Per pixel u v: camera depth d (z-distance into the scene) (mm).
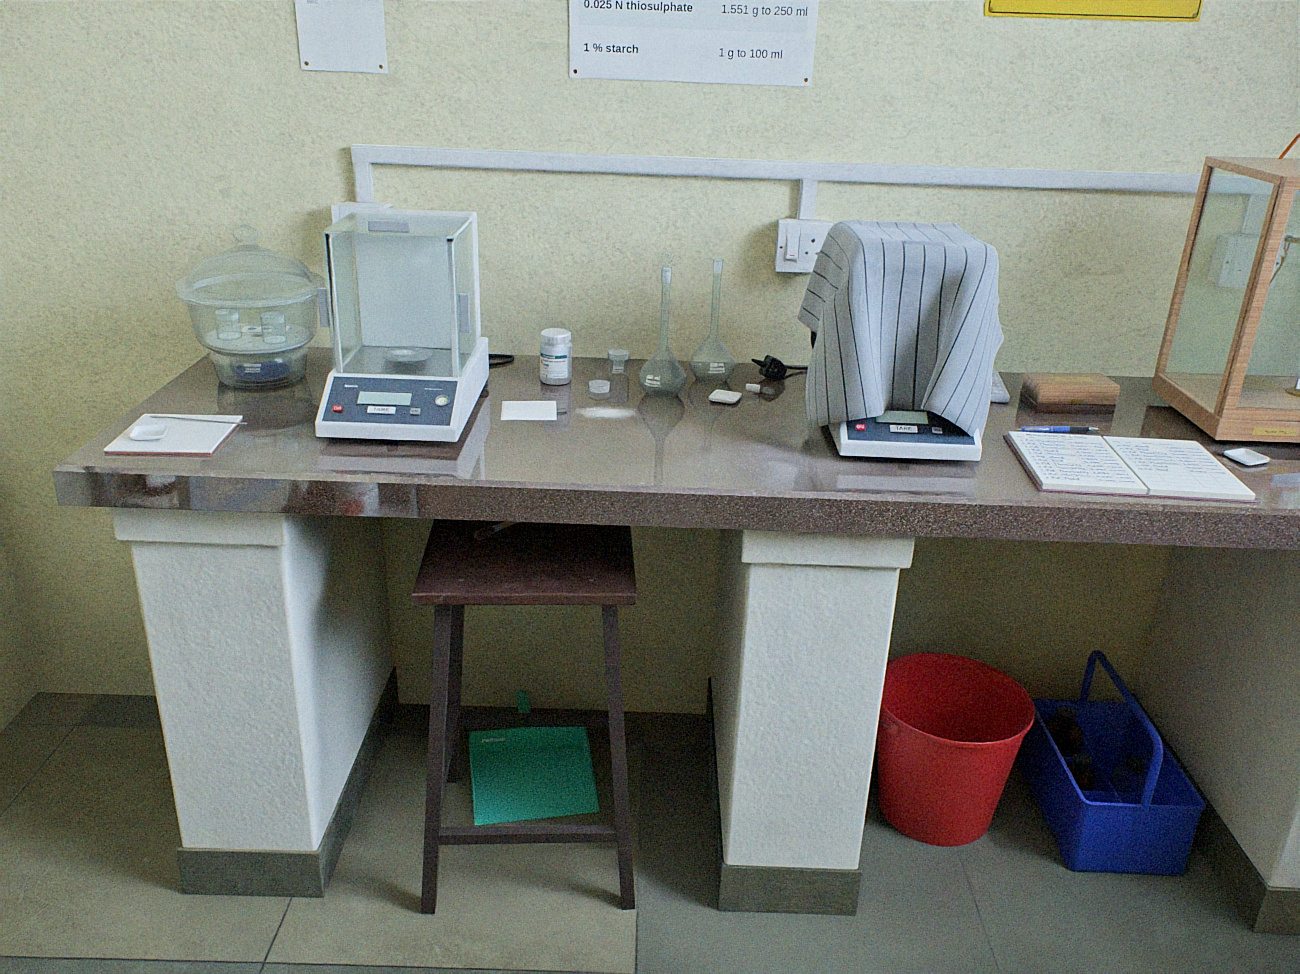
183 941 1791
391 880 1927
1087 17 1834
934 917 1892
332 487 1521
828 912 1884
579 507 1529
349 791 2021
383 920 1843
